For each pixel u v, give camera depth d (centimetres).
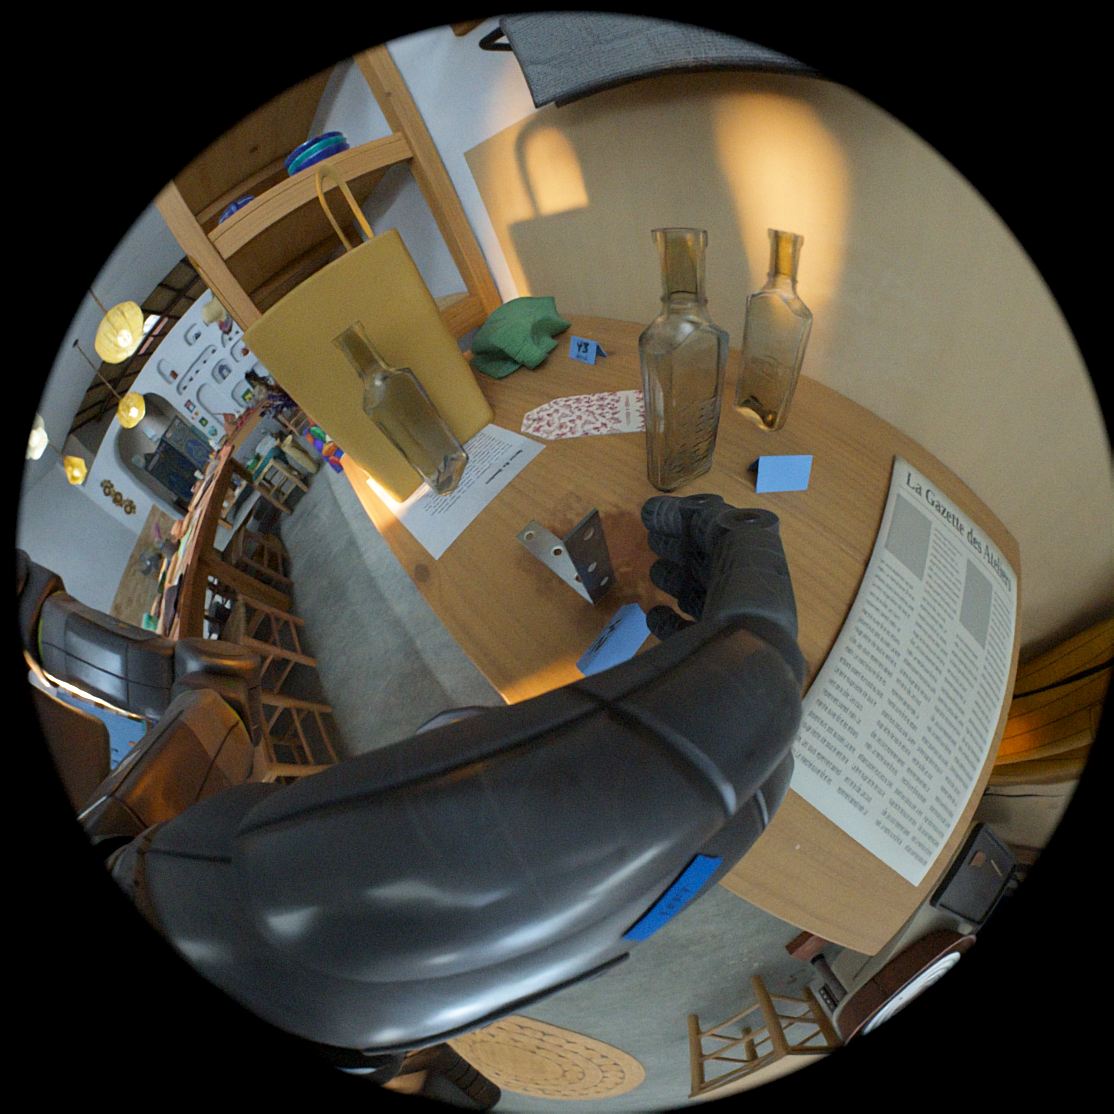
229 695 11.1
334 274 10.0
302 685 115.9
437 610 19.8
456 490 24.4
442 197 21.9
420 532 23.3
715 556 5.4
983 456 9.4
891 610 12.0
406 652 110.1
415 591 121.7
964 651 8.6
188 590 62.1
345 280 10.9
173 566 83.1
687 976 33.6
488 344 28.9
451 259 38.6
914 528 13.2
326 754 96.8
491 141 12.6
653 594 16.8
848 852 7.2
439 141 12.5
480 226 28.6
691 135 6.8
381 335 15.5
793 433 19.4
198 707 7.5
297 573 154.3
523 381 30.0
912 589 11.9
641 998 30.6
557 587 18.5
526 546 20.0
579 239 24.8
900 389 14.4
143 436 173.6
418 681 103.6
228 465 154.6
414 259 42.9
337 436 17.6
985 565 9.4
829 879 6.8
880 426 17.6
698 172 10.5
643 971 38.8
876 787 8.2
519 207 23.0
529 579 19.1
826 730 10.8
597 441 23.1
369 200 26.7
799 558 15.5
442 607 19.8
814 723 11.2
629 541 18.6
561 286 33.8
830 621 13.5
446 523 23.0
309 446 249.2
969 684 7.5
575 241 25.3
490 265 36.3
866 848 6.6
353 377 16.0
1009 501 8.0
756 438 19.9
